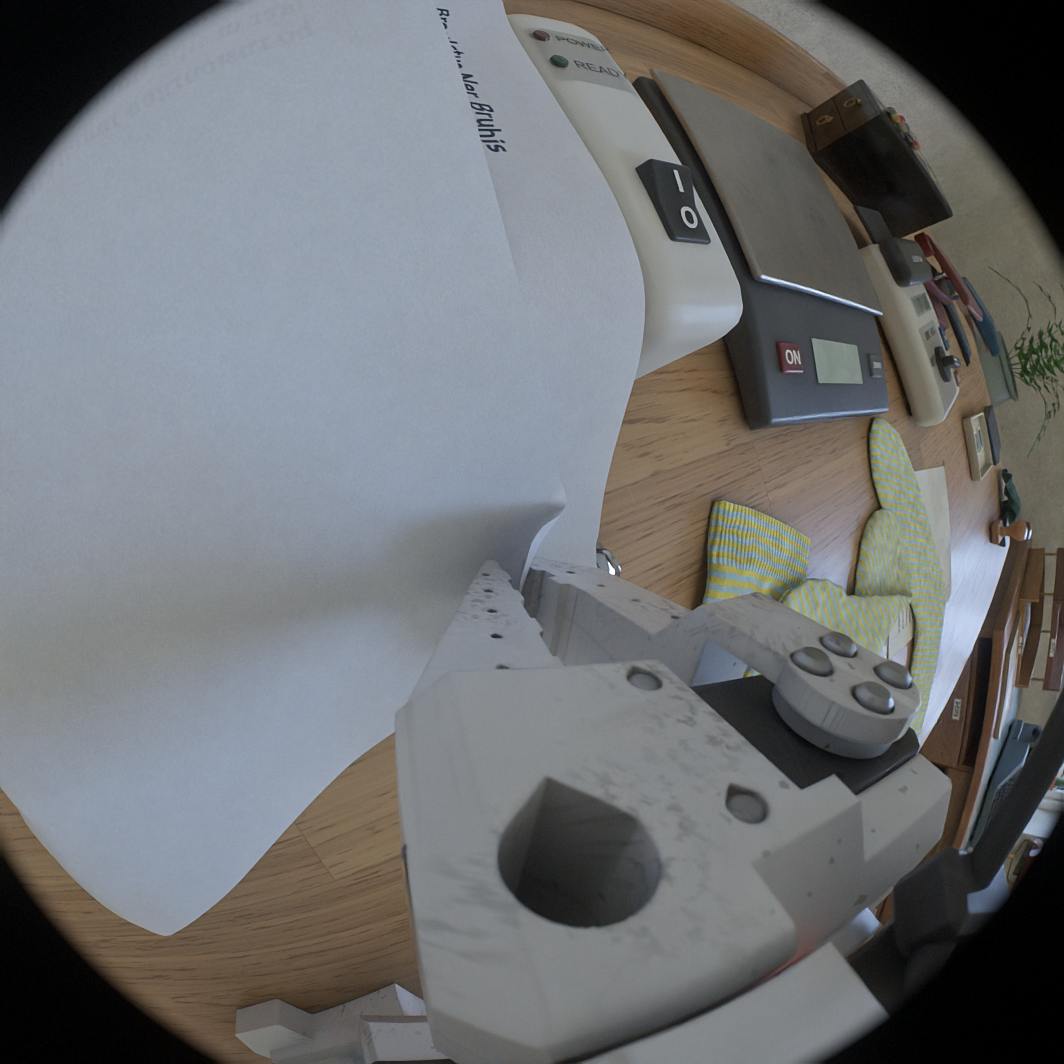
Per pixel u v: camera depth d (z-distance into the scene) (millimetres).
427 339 67
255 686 85
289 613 84
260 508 67
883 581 223
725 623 60
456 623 73
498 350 74
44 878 65
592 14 172
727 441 176
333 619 94
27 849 65
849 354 190
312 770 107
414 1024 84
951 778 693
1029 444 753
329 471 72
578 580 100
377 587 99
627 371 93
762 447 185
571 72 78
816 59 212
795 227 165
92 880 59
